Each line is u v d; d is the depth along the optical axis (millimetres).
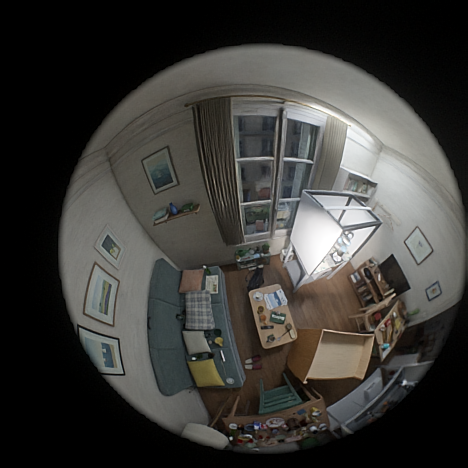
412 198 606
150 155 495
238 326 1593
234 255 2141
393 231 1143
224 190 1006
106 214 373
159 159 585
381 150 758
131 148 298
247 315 1717
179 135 510
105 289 305
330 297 1882
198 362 818
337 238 771
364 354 638
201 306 1298
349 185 1238
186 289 1400
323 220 870
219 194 1024
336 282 2067
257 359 1227
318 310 1748
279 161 992
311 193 1058
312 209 978
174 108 247
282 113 561
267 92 348
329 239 849
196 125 481
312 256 1152
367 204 1524
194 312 1188
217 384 651
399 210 929
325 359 765
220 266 2265
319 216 908
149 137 346
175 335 961
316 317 1673
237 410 532
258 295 1476
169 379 396
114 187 405
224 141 634
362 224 777
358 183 1300
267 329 1271
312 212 991
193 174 882
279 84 235
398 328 664
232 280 2095
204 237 1595
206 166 786
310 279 1887
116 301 408
